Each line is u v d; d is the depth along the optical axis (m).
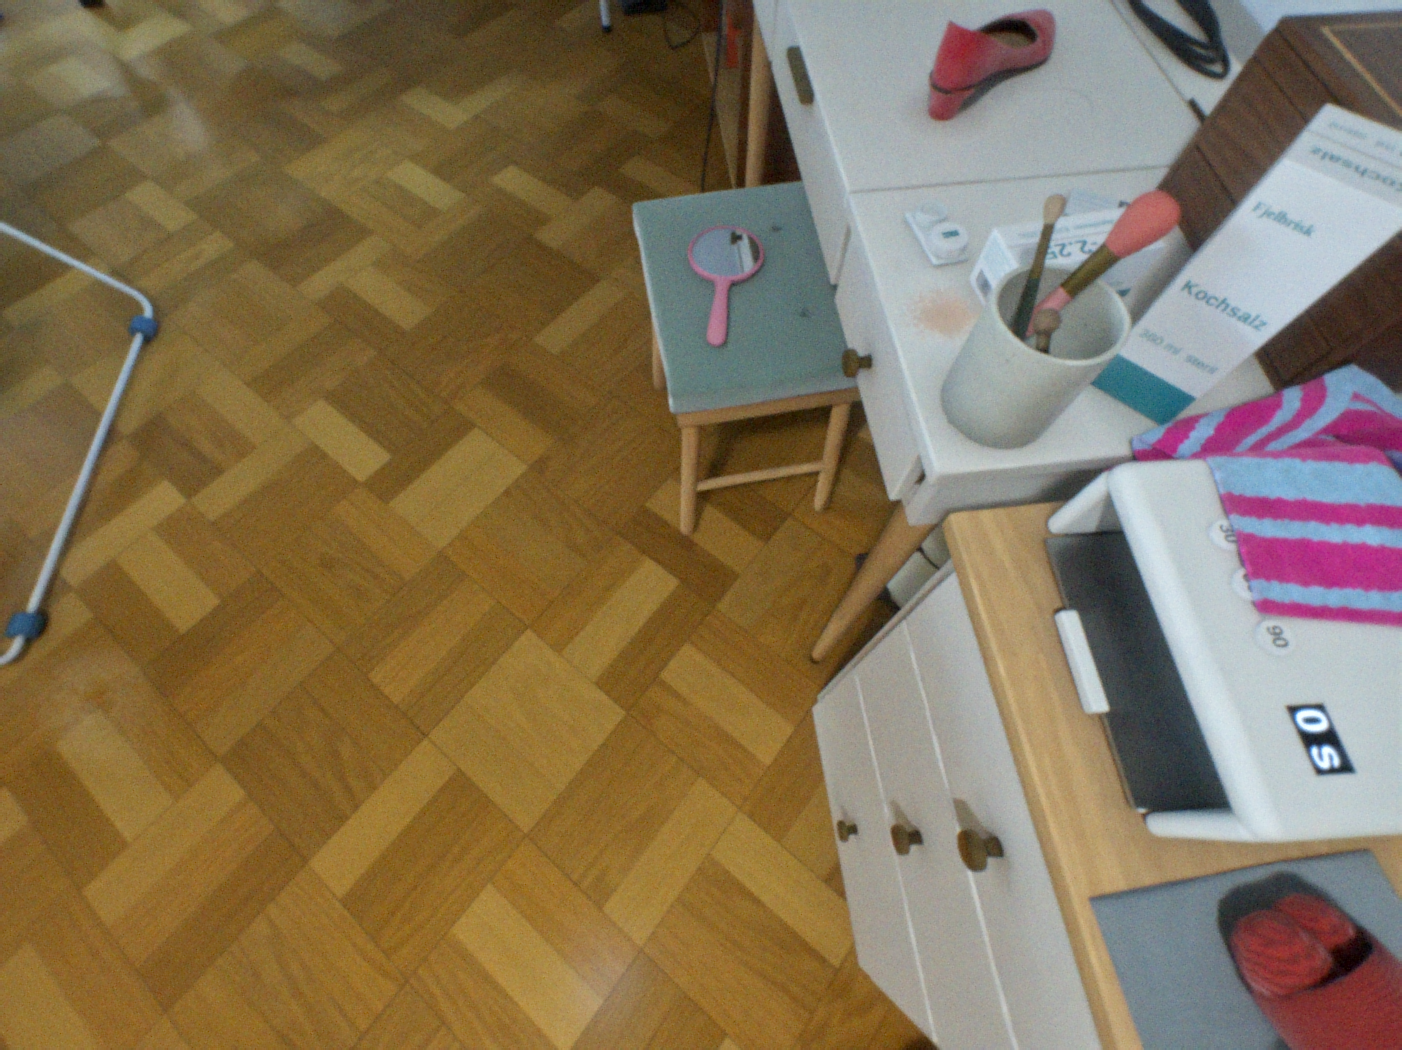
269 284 1.532
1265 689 0.281
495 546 1.225
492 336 1.457
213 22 2.039
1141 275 0.477
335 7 2.075
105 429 1.321
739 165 1.457
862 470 1.295
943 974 0.533
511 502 1.267
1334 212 0.304
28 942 0.945
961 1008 0.501
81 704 1.098
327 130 1.792
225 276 1.544
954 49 0.538
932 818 0.521
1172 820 0.309
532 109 1.830
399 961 0.933
